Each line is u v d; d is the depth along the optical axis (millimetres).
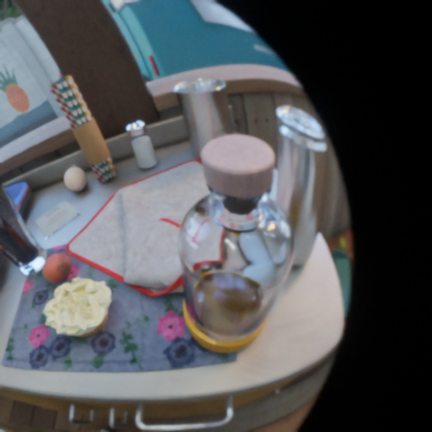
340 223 315
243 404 363
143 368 179
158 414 495
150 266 221
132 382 178
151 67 1788
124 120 397
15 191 521
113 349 206
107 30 268
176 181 310
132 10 1144
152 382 169
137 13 1156
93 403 345
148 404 286
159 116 381
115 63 315
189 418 688
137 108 372
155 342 189
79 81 355
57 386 210
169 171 333
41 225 420
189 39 1211
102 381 192
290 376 99
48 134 468
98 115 400
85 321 204
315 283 119
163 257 222
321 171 69
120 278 253
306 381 407
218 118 237
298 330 113
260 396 267
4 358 263
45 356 238
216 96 214
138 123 317
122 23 1640
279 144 102
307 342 100
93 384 194
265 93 247
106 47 294
